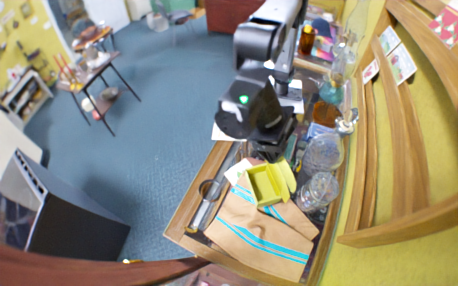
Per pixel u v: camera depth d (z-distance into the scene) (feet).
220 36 9.586
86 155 5.426
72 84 3.942
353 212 1.053
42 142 5.744
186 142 5.723
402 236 0.586
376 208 1.059
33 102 6.693
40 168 2.676
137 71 7.973
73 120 6.388
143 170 5.184
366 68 1.808
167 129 6.003
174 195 4.801
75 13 10.547
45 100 7.488
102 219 3.118
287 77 2.003
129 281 0.548
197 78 7.429
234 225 1.559
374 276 0.714
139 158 5.403
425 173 0.570
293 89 2.377
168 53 8.721
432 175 0.605
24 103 6.554
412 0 0.866
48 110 6.933
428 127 0.724
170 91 7.031
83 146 5.635
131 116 6.362
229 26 8.767
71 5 13.931
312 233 1.498
